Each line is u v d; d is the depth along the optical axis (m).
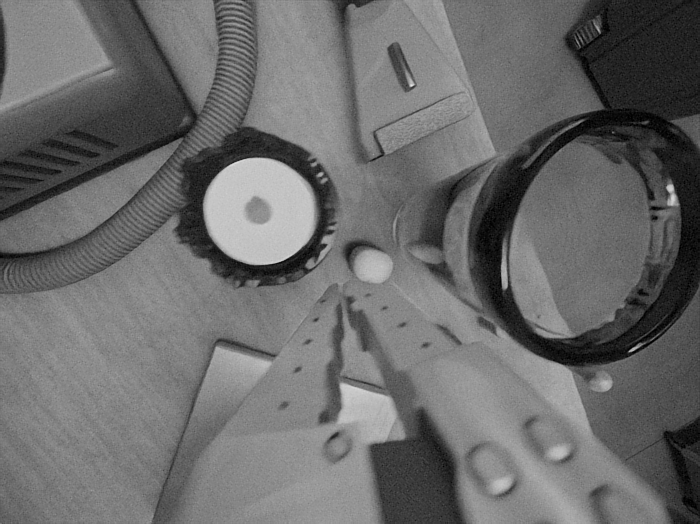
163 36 0.201
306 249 0.111
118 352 0.227
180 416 0.242
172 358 0.234
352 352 0.255
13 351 0.217
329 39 0.216
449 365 0.055
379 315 0.087
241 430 0.060
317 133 0.225
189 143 0.192
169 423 0.241
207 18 0.204
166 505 0.240
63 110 0.133
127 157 0.192
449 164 0.243
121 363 0.229
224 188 0.094
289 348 0.081
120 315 0.224
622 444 1.476
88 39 0.125
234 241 0.096
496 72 1.114
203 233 0.101
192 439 0.235
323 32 0.215
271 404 0.065
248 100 0.202
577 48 1.094
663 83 0.975
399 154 0.236
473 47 1.089
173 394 0.238
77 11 0.124
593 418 1.425
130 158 0.194
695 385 1.488
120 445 0.238
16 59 0.123
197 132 0.192
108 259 0.199
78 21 0.124
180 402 0.240
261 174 0.095
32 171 0.159
